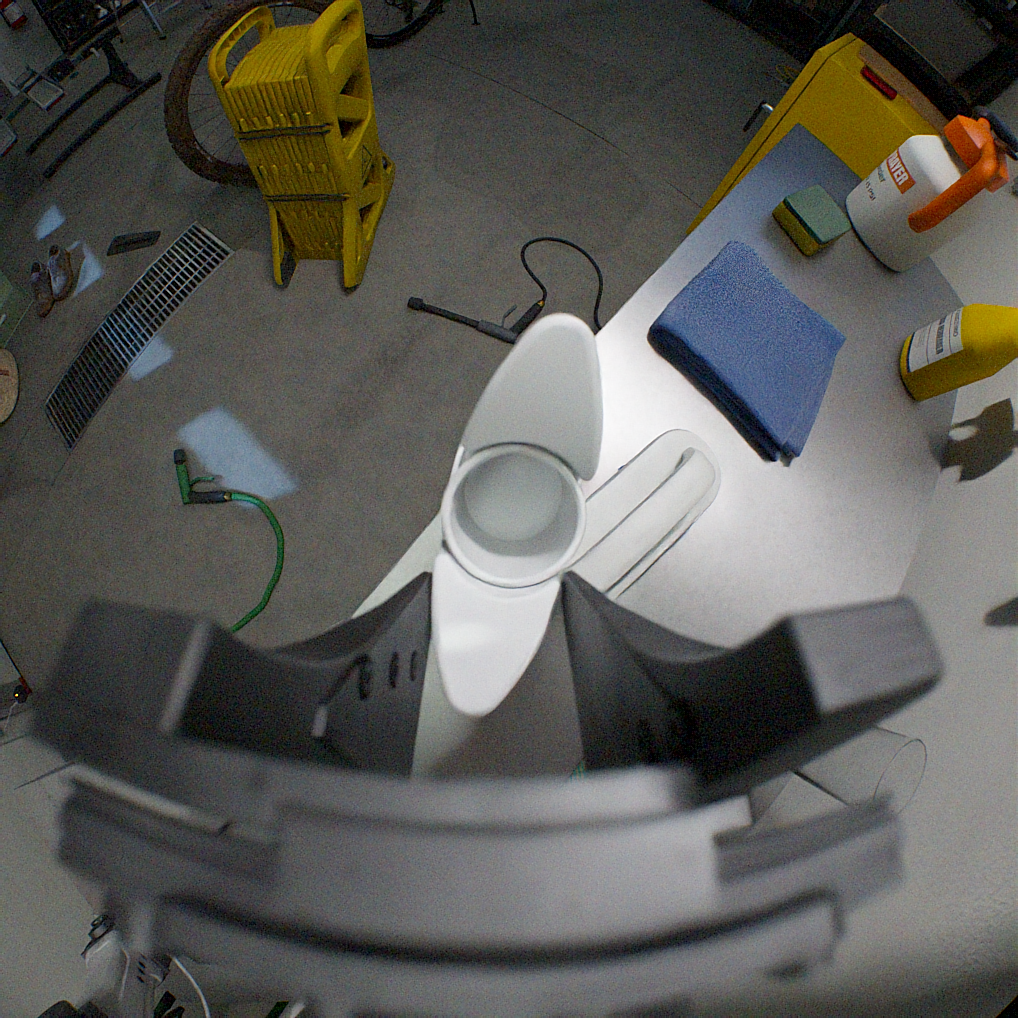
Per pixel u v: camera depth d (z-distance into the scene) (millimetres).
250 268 1244
